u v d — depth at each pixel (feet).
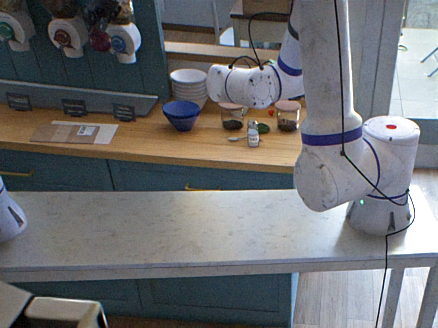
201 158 6.605
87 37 7.157
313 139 4.521
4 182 7.083
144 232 5.270
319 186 4.661
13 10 6.874
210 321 8.735
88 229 5.264
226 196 5.824
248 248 5.148
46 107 7.365
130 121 7.235
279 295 8.012
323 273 9.807
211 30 19.305
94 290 8.220
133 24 7.029
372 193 5.160
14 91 7.653
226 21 19.125
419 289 9.563
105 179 6.937
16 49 7.129
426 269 9.998
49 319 0.748
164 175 6.861
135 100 7.700
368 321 8.905
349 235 5.370
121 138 6.878
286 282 7.839
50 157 6.799
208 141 6.942
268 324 8.696
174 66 7.699
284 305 8.137
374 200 5.209
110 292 8.225
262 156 6.712
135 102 7.652
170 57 7.603
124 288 8.153
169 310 8.361
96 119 7.226
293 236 5.323
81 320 0.736
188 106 7.169
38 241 5.086
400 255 5.178
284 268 5.133
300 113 7.686
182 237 5.236
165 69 7.566
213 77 5.607
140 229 5.304
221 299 8.171
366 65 11.449
